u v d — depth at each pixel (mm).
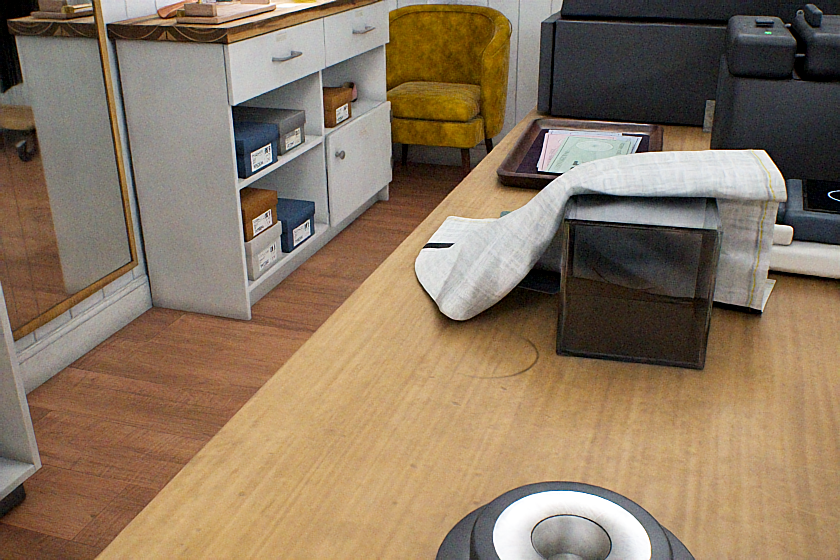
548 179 710
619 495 321
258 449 381
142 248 2608
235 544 324
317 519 337
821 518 335
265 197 2595
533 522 307
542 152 797
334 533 329
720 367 445
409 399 418
